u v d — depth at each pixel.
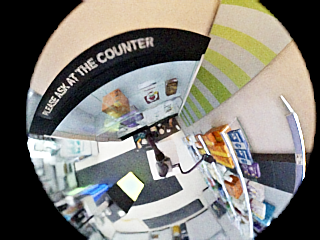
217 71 0.323
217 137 0.446
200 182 1.338
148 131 0.985
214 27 0.139
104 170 1.188
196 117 0.866
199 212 0.853
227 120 0.435
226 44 0.167
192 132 1.215
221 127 0.432
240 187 0.260
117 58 0.084
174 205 1.012
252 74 0.146
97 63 0.064
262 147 0.178
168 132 1.003
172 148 0.894
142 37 0.071
